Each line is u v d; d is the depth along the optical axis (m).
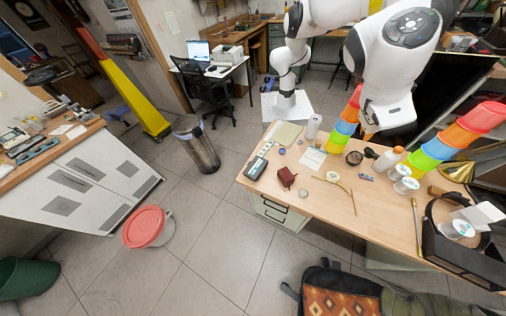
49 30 3.425
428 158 0.546
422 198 0.575
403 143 1.210
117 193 1.219
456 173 0.589
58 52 3.659
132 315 0.964
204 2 1.897
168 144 2.044
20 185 0.749
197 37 2.081
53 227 1.323
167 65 1.825
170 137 2.138
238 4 2.583
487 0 1.556
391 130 1.180
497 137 0.901
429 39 0.199
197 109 2.503
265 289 0.997
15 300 1.053
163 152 1.952
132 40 1.564
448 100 0.888
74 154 0.912
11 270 1.018
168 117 2.483
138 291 1.046
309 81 2.812
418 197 0.579
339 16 0.394
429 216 0.508
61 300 1.039
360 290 0.620
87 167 0.990
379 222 0.538
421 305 0.560
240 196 1.453
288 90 0.996
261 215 1.318
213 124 2.092
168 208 1.440
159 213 1.151
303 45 0.743
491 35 0.841
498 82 0.957
